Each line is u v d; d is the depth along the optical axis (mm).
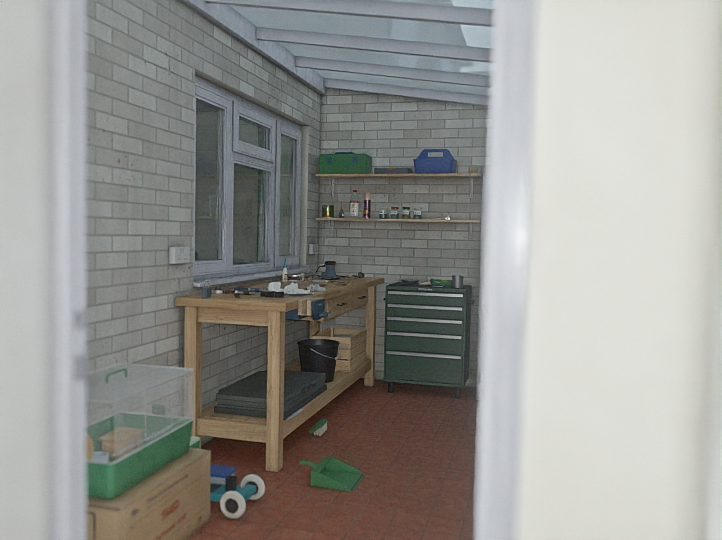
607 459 833
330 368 4303
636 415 821
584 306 832
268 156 4561
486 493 1148
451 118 5184
